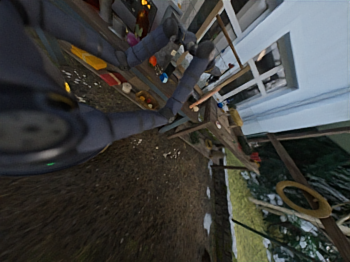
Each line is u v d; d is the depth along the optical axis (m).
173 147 1.326
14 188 0.460
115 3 0.509
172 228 0.889
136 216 0.740
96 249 0.552
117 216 0.667
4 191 0.441
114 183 0.728
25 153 0.103
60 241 0.487
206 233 1.132
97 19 0.436
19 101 0.112
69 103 0.184
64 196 0.549
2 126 0.099
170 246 0.819
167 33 0.340
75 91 0.790
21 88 0.118
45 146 0.115
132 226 0.701
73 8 0.401
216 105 1.059
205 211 1.264
